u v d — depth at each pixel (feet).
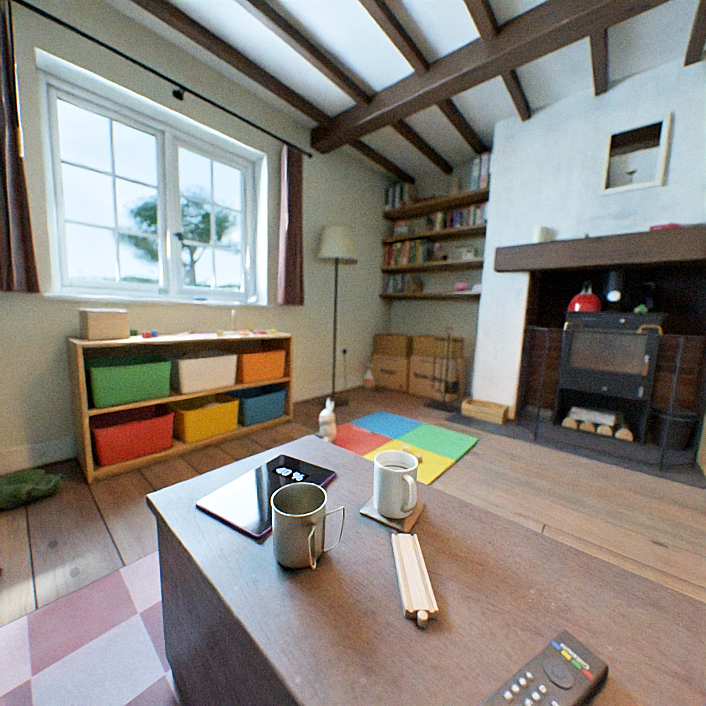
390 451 1.958
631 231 6.121
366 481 2.182
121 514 3.796
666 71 5.613
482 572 1.429
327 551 1.466
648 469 5.343
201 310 6.547
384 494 1.754
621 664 1.051
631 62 5.651
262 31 5.316
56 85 4.899
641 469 5.336
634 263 5.866
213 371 5.714
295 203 7.609
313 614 1.203
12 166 4.162
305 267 8.574
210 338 5.529
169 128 6.160
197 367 5.475
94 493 4.197
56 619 2.465
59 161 5.076
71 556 3.125
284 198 7.355
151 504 1.858
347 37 5.387
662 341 6.951
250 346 7.434
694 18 4.751
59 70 4.764
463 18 4.955
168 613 1.948
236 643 1.286
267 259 7.630
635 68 5.782
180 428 5.582
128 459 4.838
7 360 4.479
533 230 7.257
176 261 6.538
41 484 4.130
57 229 5.154
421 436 6.519
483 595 1.310
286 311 8.245
